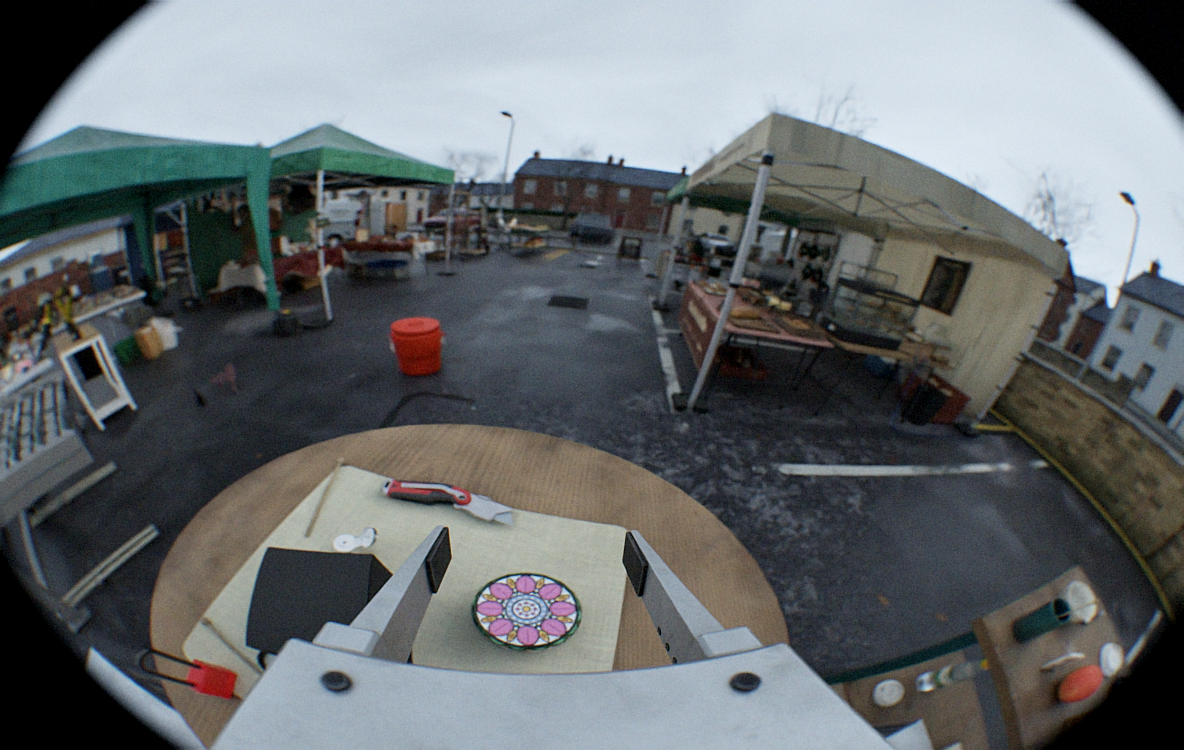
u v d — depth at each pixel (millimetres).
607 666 203
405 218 8762
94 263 2606
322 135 2727
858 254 4801
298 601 137
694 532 377
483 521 352
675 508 413
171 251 4096
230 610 144
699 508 416
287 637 107
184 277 4715
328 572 169
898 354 2218
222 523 236
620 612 263
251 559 212
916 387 2563
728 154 2163
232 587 169
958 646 238
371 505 337
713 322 2468
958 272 2776
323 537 275
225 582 172
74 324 655
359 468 392
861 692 348
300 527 276
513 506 386
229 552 207
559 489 424
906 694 300
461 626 223
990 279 2370
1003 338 2237
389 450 437
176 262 3534
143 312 2471
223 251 3363
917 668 368
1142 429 930
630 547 140
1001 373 2233
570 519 375
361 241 4852
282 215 4241
